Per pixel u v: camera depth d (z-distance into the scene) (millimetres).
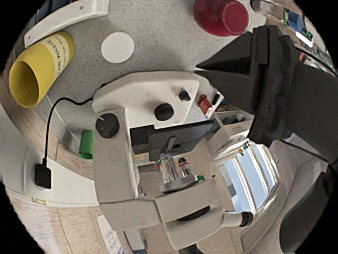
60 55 77
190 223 119
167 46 191
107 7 76
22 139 52
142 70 224
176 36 175
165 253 629
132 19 122
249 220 110
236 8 70
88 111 256
